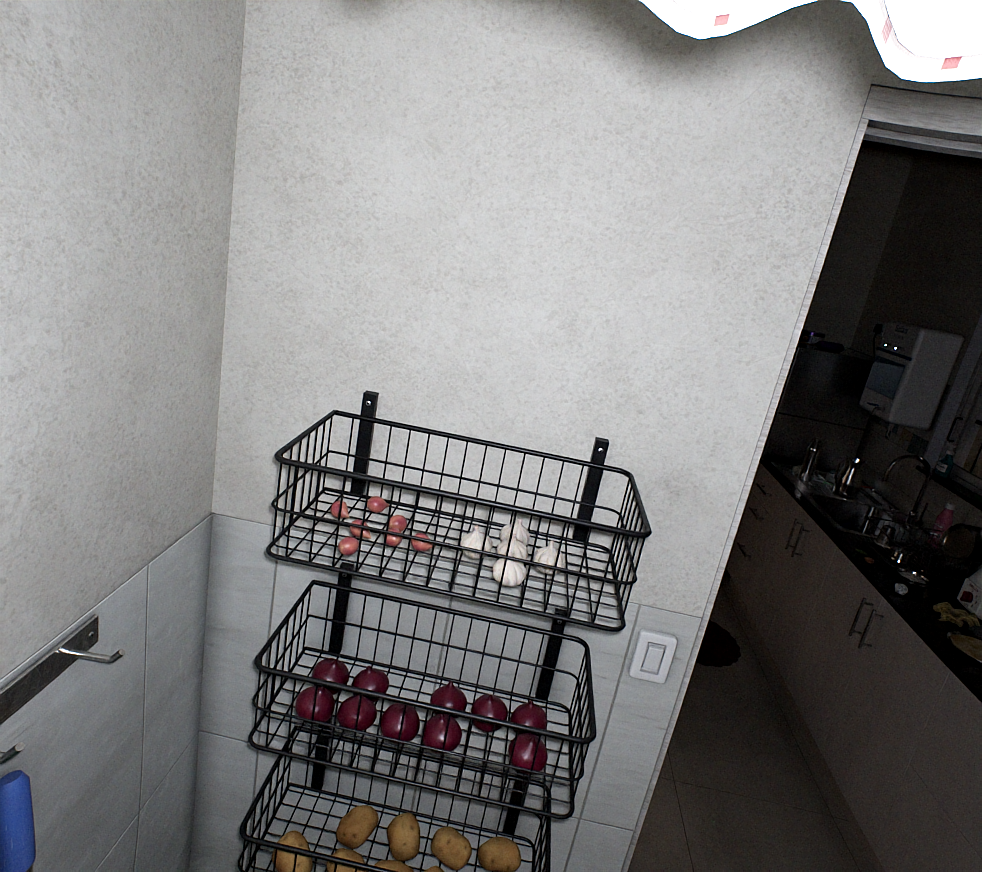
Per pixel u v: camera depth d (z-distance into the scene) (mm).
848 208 4083
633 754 1106
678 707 1080
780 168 847
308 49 865
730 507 977
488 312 934
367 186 904
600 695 1081
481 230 905
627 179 869
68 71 593
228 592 1099
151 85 705
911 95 813
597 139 860
